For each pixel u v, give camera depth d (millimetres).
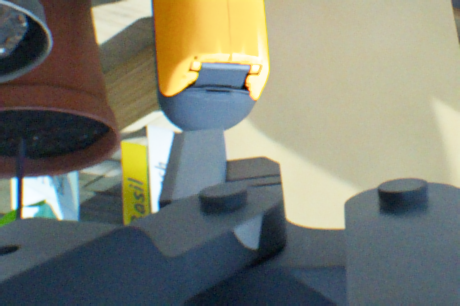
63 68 607
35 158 664
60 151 658
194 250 127
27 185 811
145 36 732
